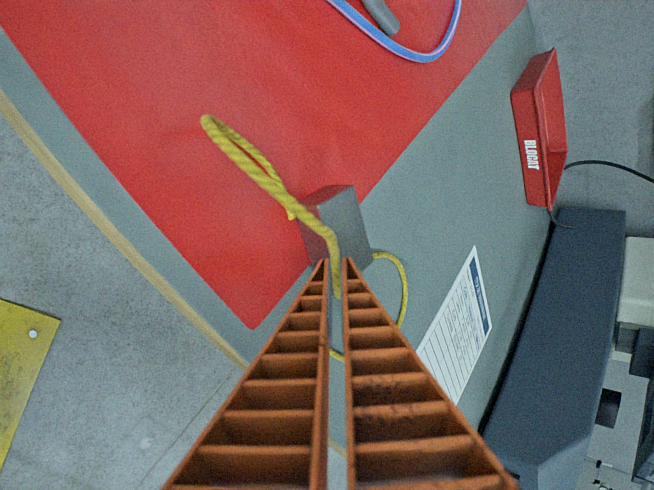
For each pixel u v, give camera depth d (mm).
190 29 137
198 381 1049
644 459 411
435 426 88
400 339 109
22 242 695
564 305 535
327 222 175
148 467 935
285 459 77
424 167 287
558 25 530
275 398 98
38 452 719
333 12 197
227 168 157
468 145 351
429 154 292
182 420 1014
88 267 807
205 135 148
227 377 1127
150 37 126
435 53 274
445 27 300
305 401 99
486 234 408
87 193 118
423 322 308
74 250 780
